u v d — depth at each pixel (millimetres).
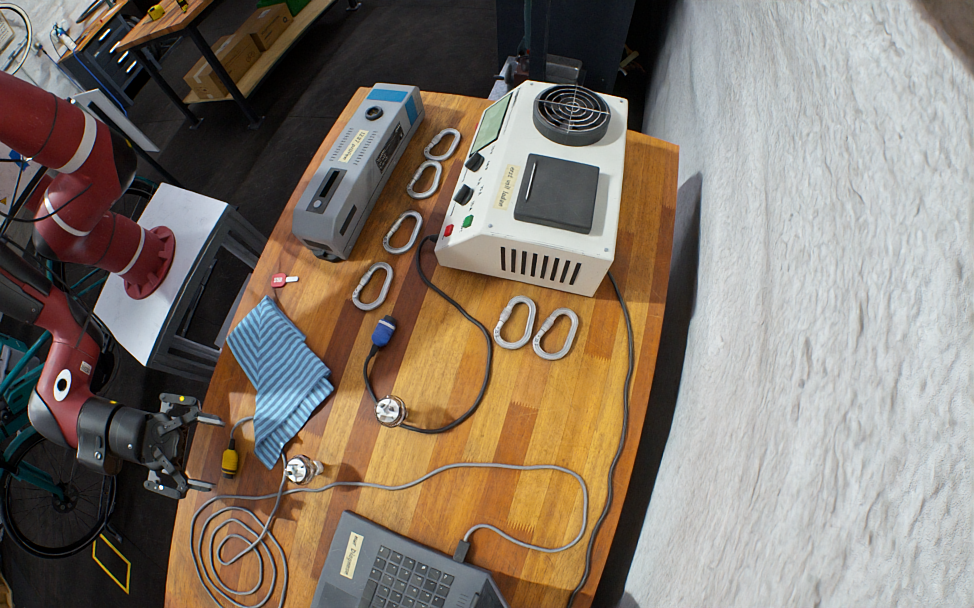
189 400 425
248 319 569
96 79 1680
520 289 572
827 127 205
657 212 600
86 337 371
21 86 173
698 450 443
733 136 516
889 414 115
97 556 1184
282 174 1699
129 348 684
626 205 606
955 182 78
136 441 357
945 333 85
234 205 1671
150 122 2013
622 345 543
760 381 312
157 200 802
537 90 515
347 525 475
